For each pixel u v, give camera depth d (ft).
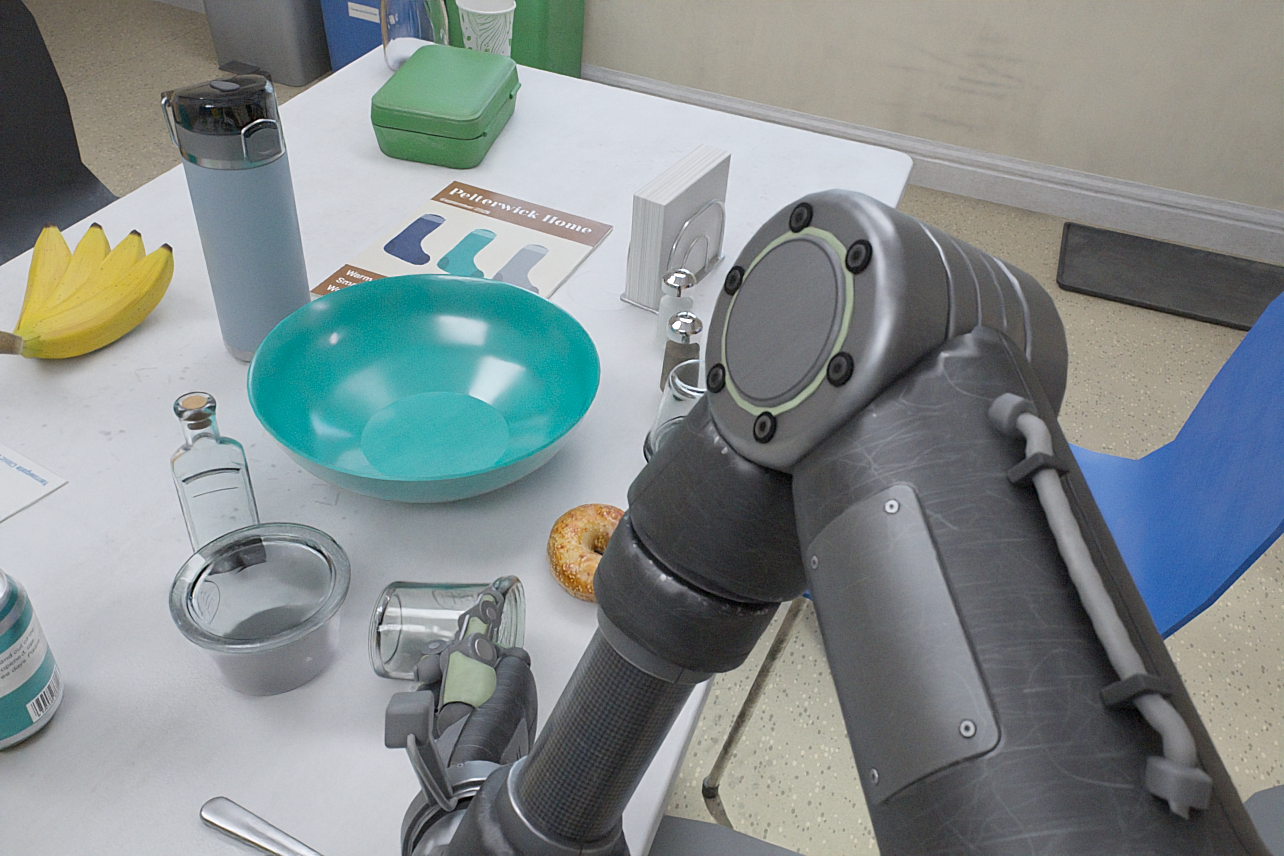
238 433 3.069
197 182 2.933
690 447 1.202
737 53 9.968
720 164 3.756
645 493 1.254
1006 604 0.849
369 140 4.526
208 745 2.318
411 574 2.721
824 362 1.022
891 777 0.848
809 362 1.033
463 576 2.730
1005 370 1.006
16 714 2.218
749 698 4.608
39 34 5.225
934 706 0.830
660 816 2.333
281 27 10.076
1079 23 8.923
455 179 4.339
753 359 1.102
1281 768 5.439
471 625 2.040
